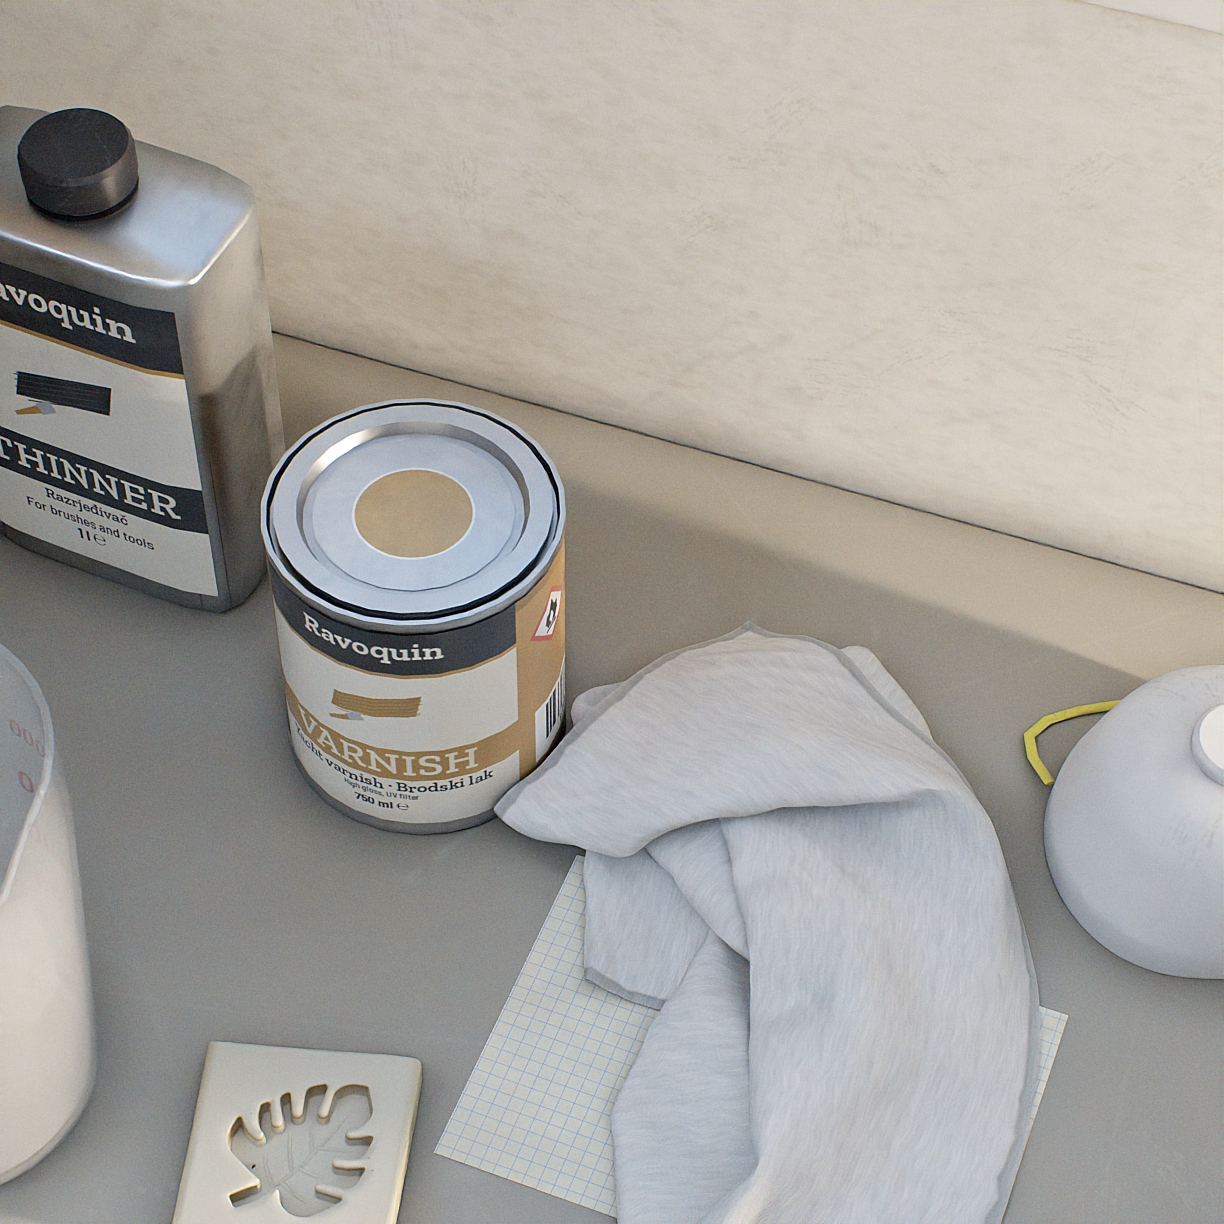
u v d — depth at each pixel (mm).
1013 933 929
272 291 1115
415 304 1090
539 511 905
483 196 1032
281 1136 883
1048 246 951
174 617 1028
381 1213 859
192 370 930
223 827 967
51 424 978
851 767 939
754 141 964
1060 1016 920
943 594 1038
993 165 933
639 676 990
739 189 983
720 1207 851
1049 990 926
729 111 958
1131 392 988
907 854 944
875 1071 881
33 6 1043
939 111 925
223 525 993
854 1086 876
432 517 908
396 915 944
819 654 993
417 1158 884
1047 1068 907
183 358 924
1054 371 994
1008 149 926
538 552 894
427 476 920
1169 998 925
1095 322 969
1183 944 918
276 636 1023
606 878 945
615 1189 877
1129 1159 886
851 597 1037
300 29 1002
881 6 901
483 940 937
